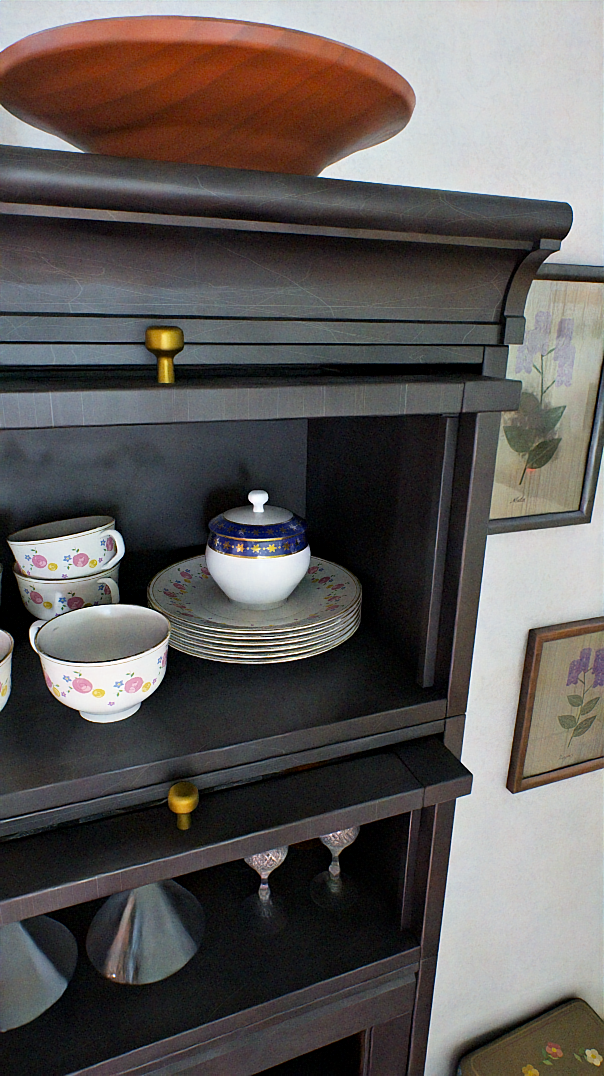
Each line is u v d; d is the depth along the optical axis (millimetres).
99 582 567
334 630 546
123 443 638
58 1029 507
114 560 564
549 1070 1137
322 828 436
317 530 707
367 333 385
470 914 1087
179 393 317
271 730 459
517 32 674
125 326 336
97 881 384
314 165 402
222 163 368
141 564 682
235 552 542
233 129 352
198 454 669
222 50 303
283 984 545
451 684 499
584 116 730
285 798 447
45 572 553
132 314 337
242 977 550
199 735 452
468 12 650
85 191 285
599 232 782
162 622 490
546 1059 1154
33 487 620
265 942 581
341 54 318
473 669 922
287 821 427
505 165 713
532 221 367
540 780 1022
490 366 427
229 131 353
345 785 461
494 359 426
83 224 304
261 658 525
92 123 362
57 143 559
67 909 609
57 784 404
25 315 318
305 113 351
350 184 327
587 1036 1193
